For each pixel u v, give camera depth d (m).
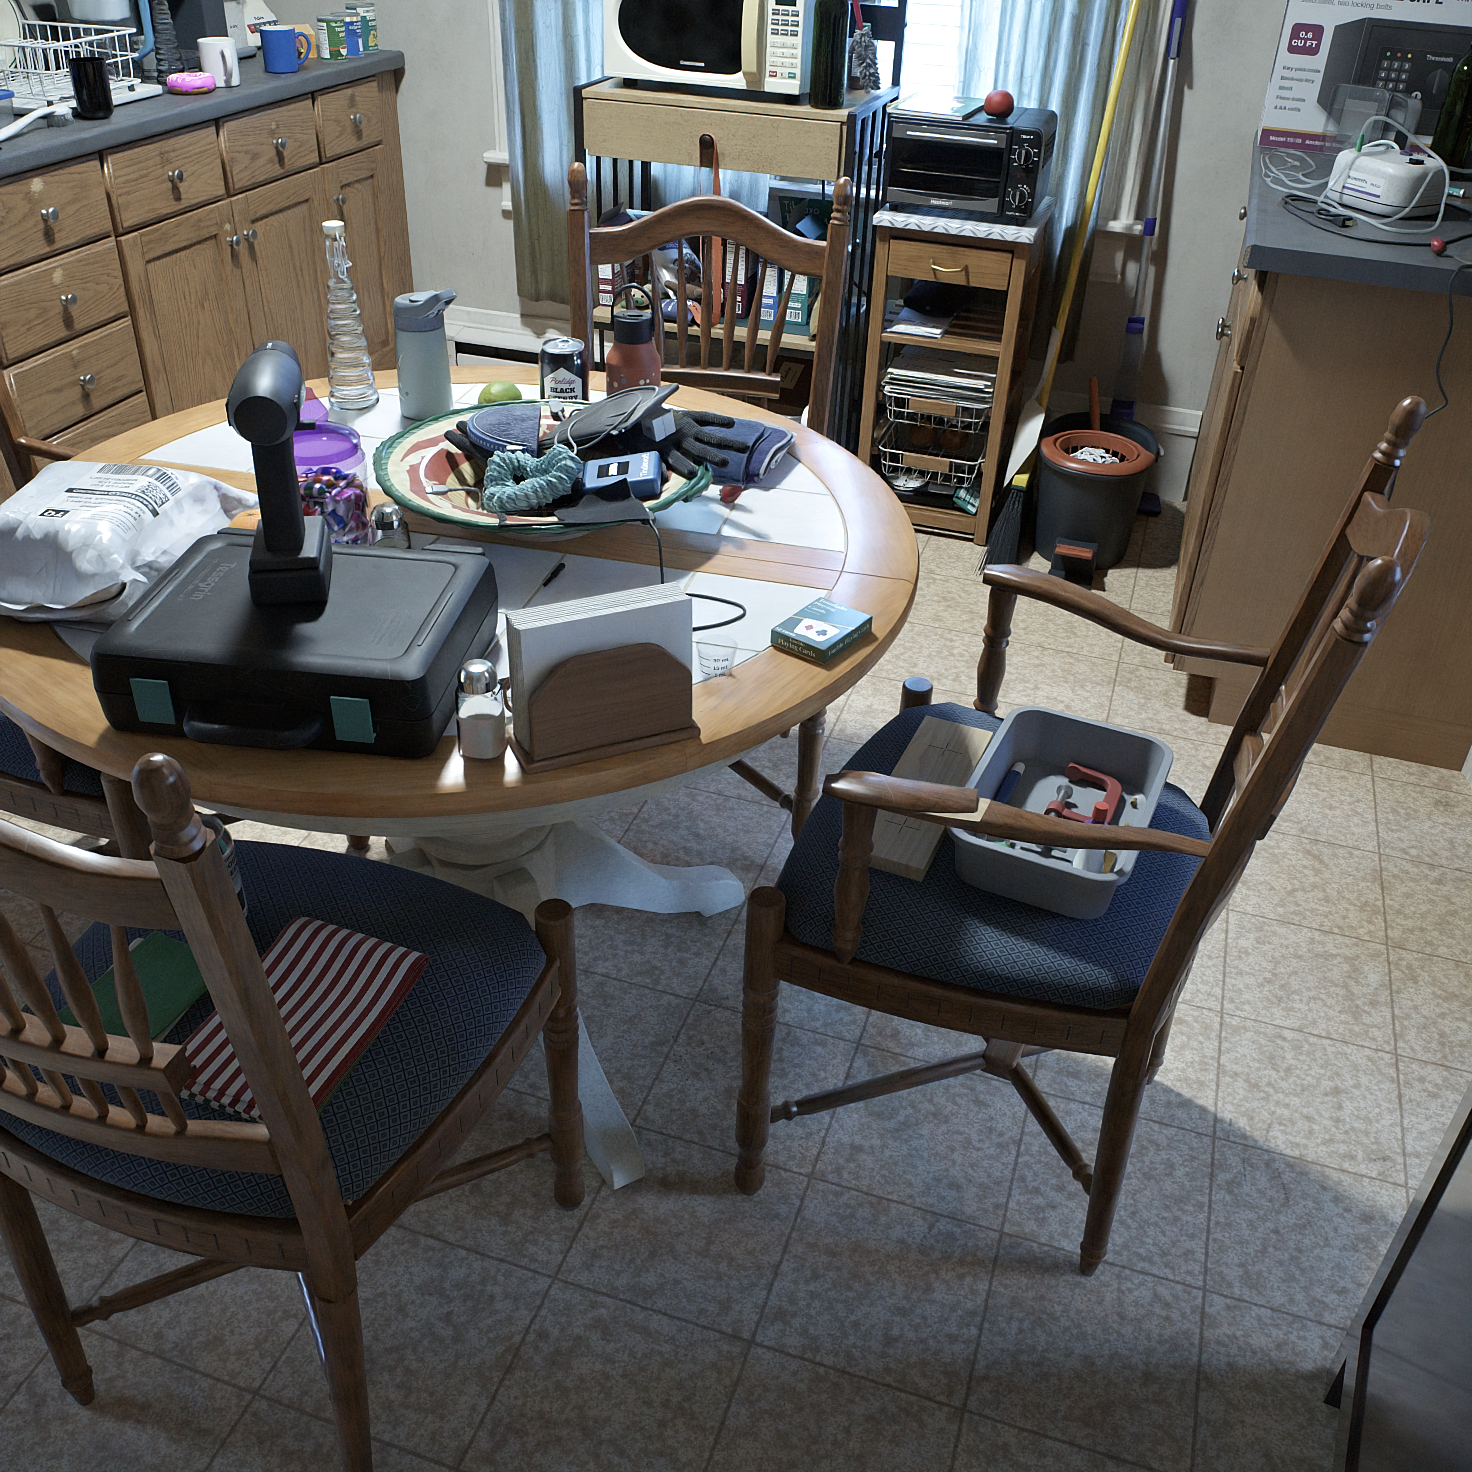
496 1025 1.356
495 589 1.371
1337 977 2.128
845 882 1.410
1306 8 2.758
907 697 1.862
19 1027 1.031
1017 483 3.240
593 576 1.517
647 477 1.527
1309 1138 1.863
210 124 3.010
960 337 3.142
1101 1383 1.560
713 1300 1.633
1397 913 2.259
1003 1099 1.905
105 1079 1.030
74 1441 1.462
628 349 1.775
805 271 2.190
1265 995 2.091
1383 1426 1.256
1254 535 2.497
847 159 2.896
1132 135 3.173
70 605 1.338
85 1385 1.470
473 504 1.623
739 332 3.195
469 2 3.523
